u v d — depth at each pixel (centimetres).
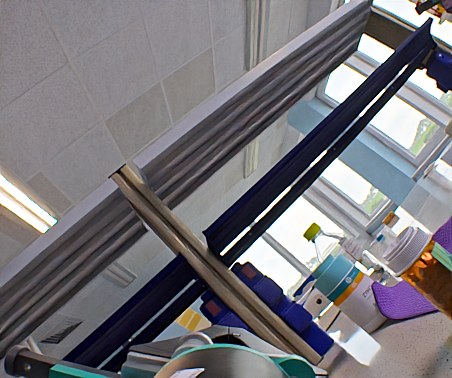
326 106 460.5
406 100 331.5
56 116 208.3
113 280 430.1
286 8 318.8
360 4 111.3
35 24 157.5
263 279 75.6
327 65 128.3
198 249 79.7
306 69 115.7
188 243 81.1
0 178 198.7
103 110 236.7
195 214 504.3
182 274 72.5
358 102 92.5
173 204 111.1
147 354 12.5
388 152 416.9
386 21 121.6
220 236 75.6
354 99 88.9
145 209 85.8
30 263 71.0
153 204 86.4
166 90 274.0
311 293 120.7
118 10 189.7
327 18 106.0
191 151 98.8
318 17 347.7
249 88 99.3
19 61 164.4
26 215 237.7
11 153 198.6
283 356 10.5
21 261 70.8
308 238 79.0
